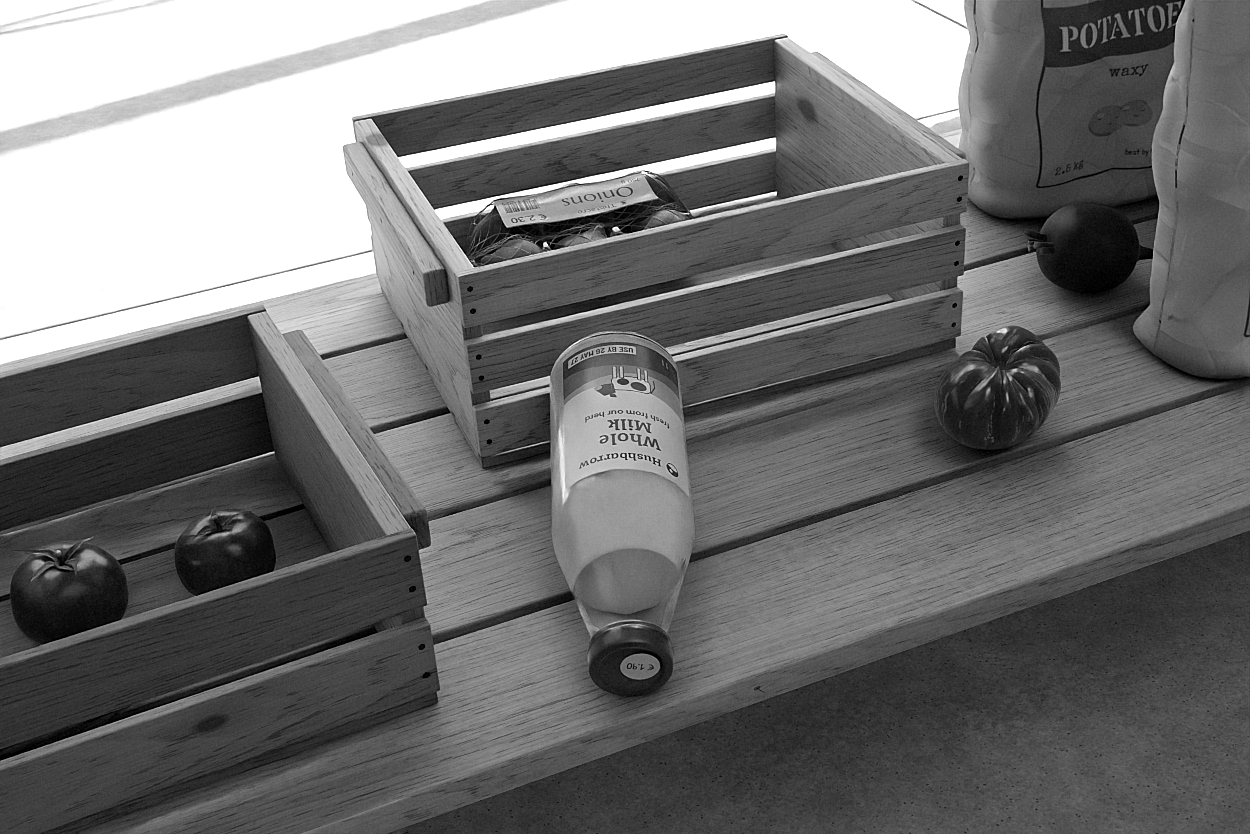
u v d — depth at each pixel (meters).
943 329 1.251
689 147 1.439
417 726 0.956
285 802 0.912
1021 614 1.311
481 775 0.925
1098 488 1.109
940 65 2.283
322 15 2.610
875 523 1.091
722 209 1.478
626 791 1.176
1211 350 1.194
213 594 0.870
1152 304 1.231
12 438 1.095
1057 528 1.075
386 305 1.383
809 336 1.210
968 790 1.158
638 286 1.139
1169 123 1.155
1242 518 1.087
